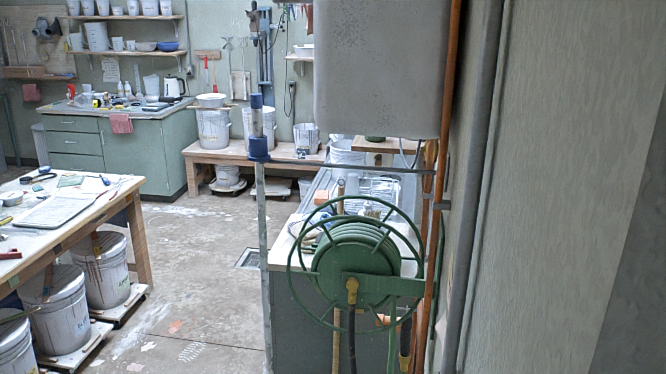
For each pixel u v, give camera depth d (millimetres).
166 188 4284
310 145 4251
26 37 4706
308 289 1765
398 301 1717
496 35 440
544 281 280
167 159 4227
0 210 2384
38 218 2303
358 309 1102
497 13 433
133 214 2879
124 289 2816
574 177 242
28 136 5149
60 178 2824
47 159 4725
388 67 857
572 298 232
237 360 2536
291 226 1941
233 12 4289
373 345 1807
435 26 818
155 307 2951
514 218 371
